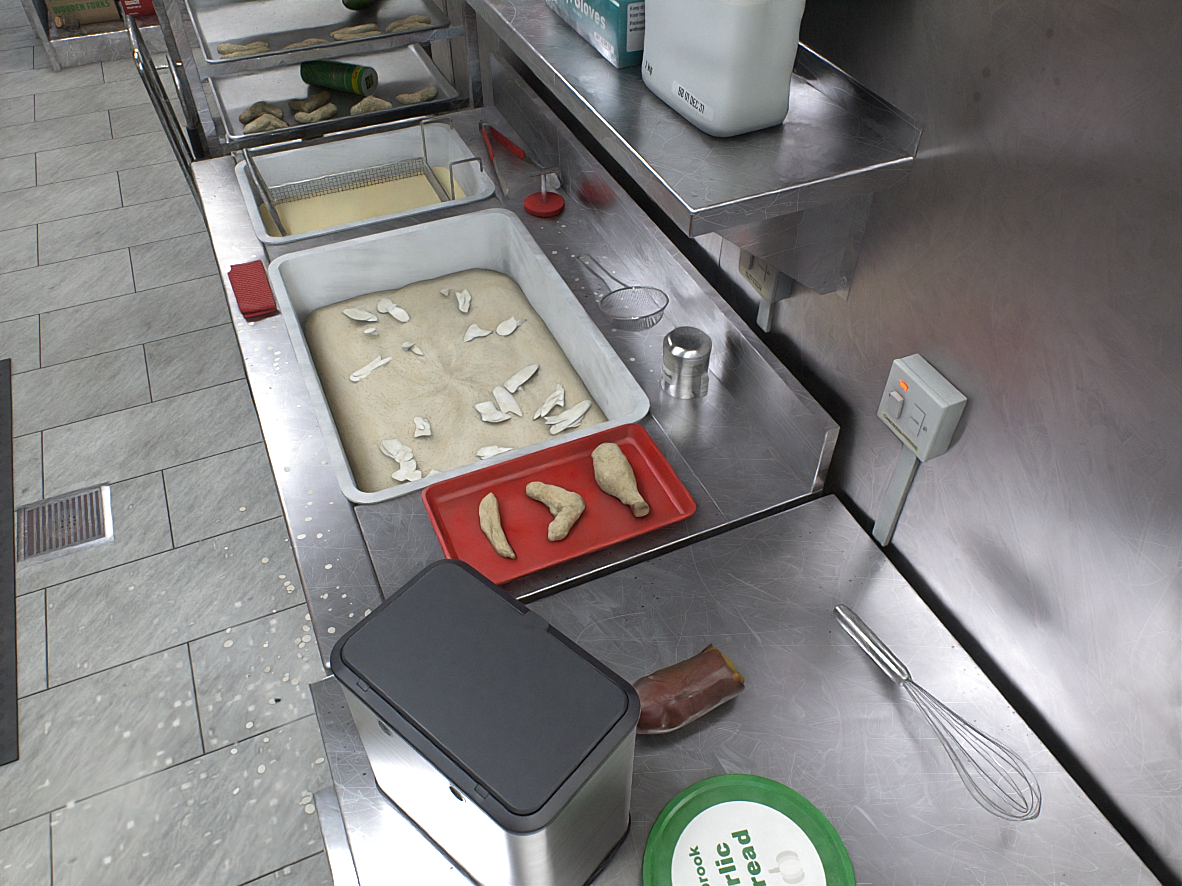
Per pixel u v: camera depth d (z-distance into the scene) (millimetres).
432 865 891
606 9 1049
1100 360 787
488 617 798
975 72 822
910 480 1083
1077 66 726
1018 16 763
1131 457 786
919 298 981
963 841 910
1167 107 668
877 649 1037
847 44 970
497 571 1141
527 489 1212
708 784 825
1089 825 922
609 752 720
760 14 860
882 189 935
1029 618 966
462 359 1601
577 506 1189
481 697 744
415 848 903
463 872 878
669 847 788
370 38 1954
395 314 1680
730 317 1321
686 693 965
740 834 796
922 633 1082
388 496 1225
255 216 1723
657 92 1010
